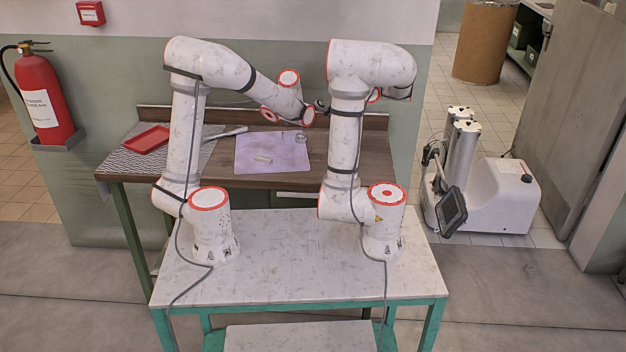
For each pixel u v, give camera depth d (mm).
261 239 1395
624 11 2166
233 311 1206
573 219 2586
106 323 2149
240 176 1662
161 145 1846
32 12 1807
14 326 2123
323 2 1716
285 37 1806
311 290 1220
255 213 1507
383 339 1844
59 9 1794
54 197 2394
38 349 2019
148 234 2512
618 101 2175
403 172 2156
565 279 2435
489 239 2712
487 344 2077
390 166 1737
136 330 2118
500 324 2175
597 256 2397
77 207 2426
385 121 1968
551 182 2841
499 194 2572
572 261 2556
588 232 2436
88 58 1911
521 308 2261
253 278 1255
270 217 1490
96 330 2114
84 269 2453
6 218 2821
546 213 2884
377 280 1254
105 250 2585
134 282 2378
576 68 2610
